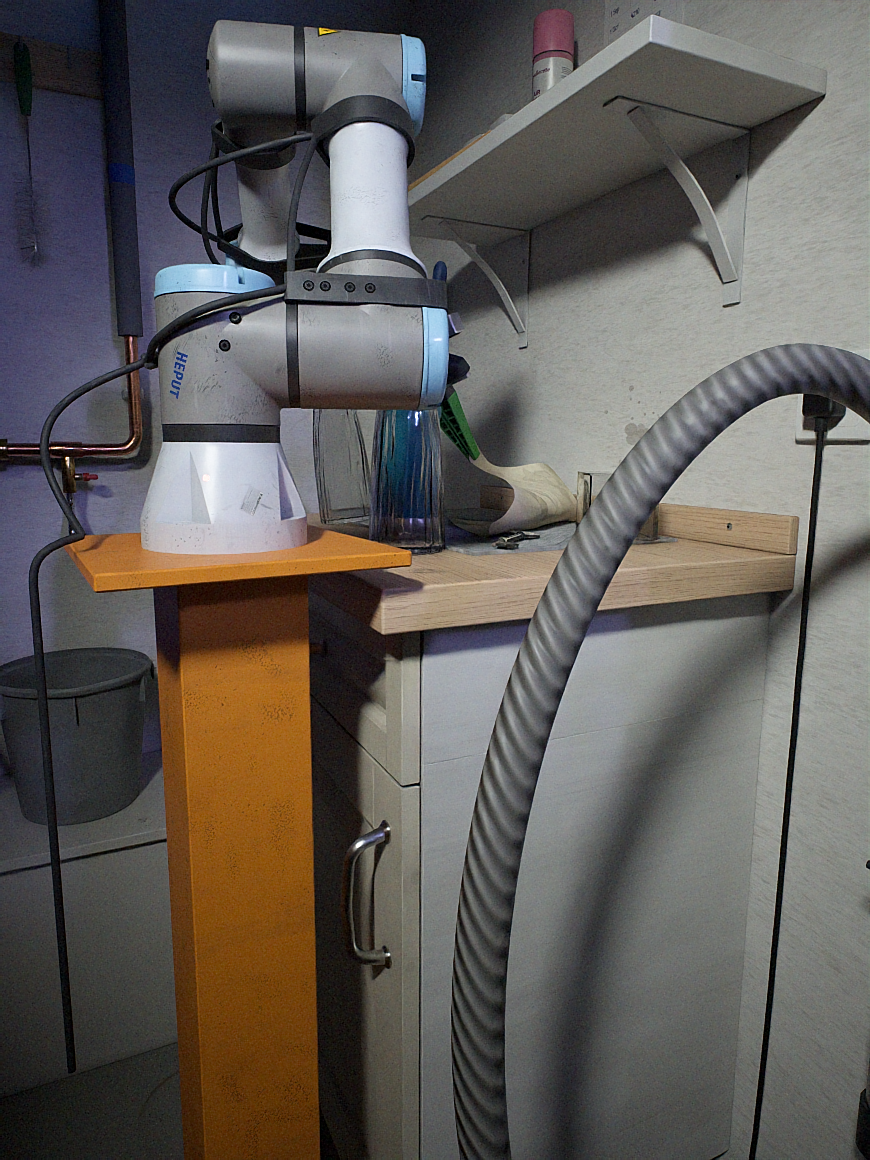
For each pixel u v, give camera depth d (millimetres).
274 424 584
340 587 683
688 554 789
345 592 672
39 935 1171
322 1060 977
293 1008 643
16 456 1348
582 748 743
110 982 1230
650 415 984
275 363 553
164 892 1247
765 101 747
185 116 1387
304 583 595
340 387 572
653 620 759
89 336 1371
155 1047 1279
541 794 729
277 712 598
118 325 1329
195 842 579
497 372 1321
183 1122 706
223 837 590
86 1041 1227
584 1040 802
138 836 1201
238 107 617
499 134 858
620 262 1018
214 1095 617
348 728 785
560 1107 800
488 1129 447
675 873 826
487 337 1345
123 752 1255
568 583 423
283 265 776
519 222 1157
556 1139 804
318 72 606
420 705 663
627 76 698
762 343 821
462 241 1156
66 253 1336
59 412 570
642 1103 856
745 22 814
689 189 806
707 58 666
